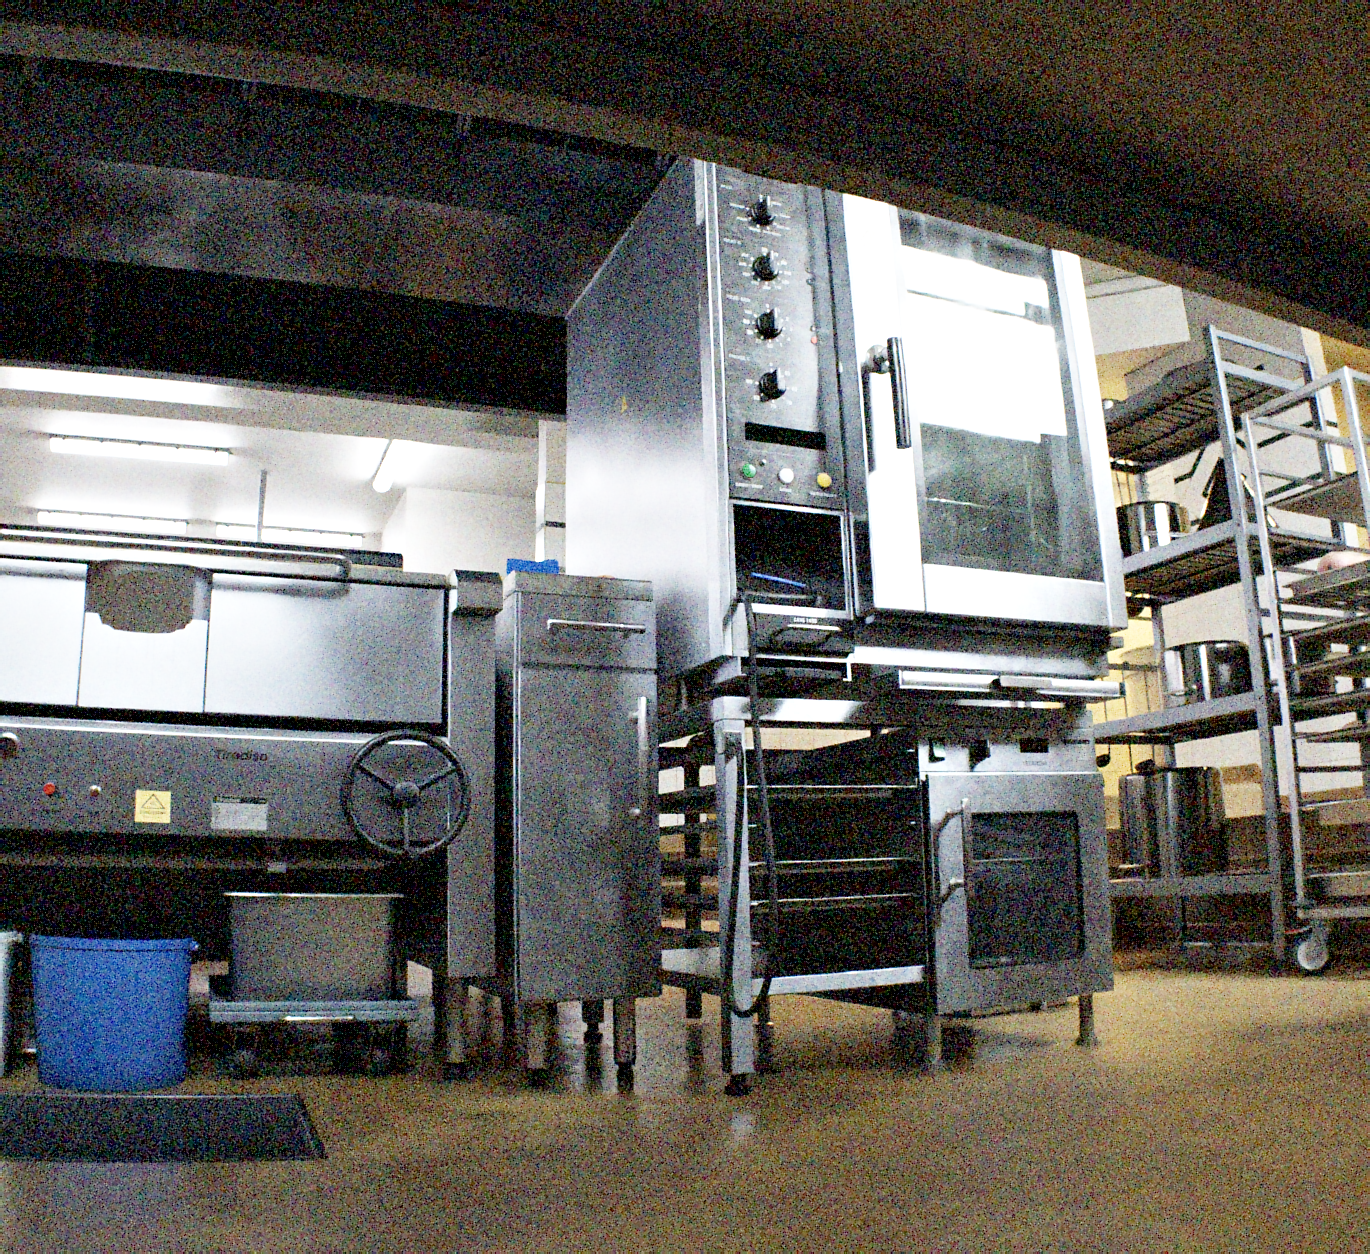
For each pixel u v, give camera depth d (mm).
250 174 2489
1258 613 3122
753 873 1924
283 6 569
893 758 2117
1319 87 654
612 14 621
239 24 558
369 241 2806
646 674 2057
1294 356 3484
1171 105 689
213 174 2466
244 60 567
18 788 1682
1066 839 2229
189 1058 2057
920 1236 1022
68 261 3678
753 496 1973
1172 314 5319
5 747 1686
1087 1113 1493
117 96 2301
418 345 4241
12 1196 1065
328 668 1945
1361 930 3264
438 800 1932
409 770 1924
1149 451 4117
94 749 1740
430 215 2702
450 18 606
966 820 1966
